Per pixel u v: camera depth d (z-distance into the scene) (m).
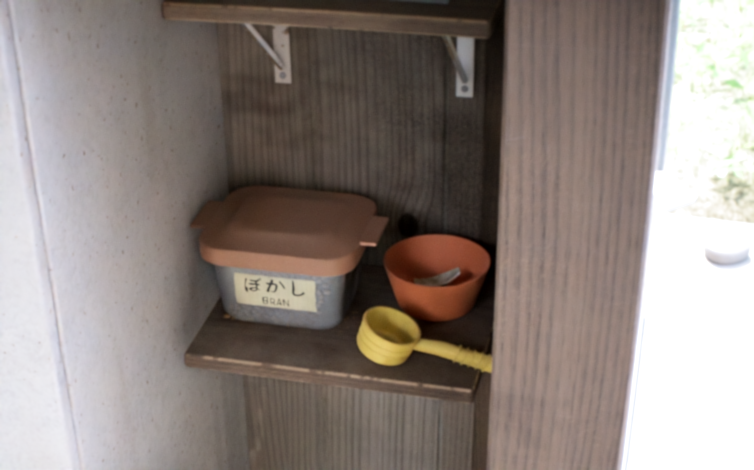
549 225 0.940
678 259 3.485
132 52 1.272
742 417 2.918
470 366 1.417
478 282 1.464
